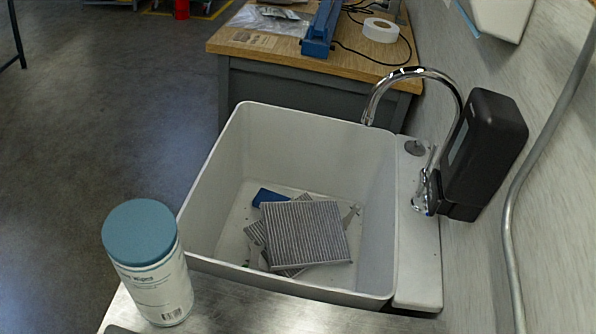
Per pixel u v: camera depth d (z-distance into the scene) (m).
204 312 0.586
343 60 1.292
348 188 1.260
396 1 1.622
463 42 0.912
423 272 0.747
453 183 0.594
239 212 1.198
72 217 1.683
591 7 0.343
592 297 0.280
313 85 1.415
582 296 0.297
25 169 1.852
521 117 0.518
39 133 2.100
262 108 1.123
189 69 2.858
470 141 0.543
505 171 0.551
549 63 0.462
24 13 3.739
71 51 2.960
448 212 0.654
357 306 0.731
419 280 0.731
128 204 0.472
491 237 0.573
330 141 1.155
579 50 0.378
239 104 1.102
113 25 3.424
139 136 2.208
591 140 0.342
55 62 2.796
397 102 1.393
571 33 0.398
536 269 0.410
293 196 1.163
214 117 2.435
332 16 1.460
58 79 2.596
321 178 1.253
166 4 3.937
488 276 0.545
